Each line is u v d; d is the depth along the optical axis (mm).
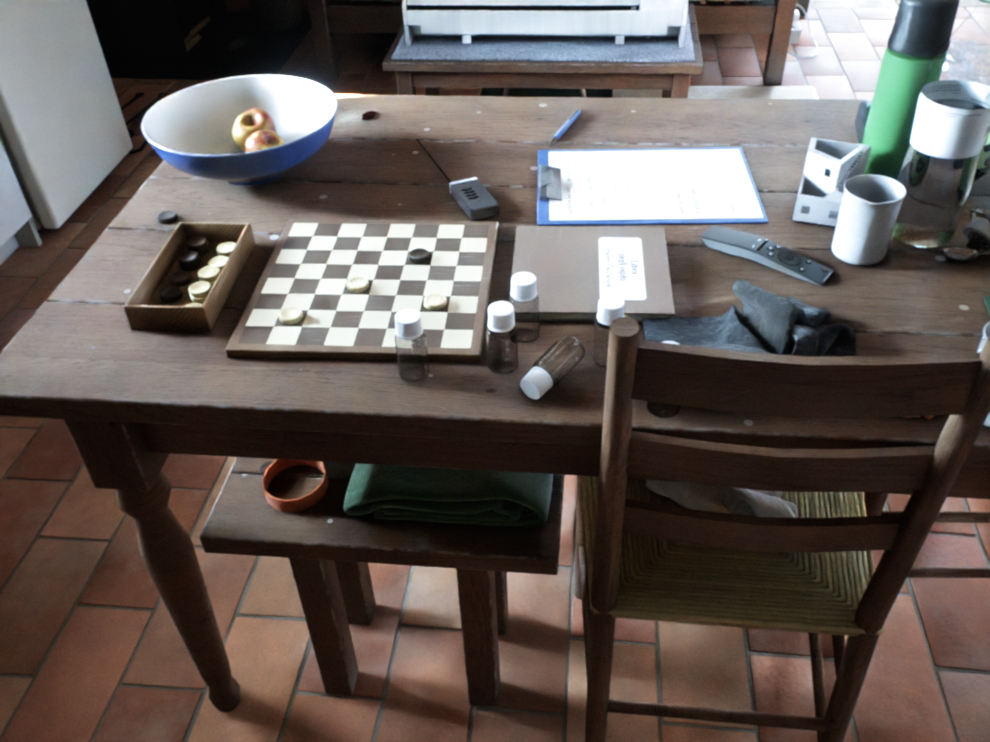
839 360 820
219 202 1364
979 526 1815
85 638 1682
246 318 1114
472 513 1247
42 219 2724
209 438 1141
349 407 1000
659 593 1179
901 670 1577
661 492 1293
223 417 1019
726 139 1469
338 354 1060
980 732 1491
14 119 2526
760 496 1225
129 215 1342
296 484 1340
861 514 1273
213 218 1328
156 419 1033
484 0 2579
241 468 1370
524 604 1704
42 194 2669
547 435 983
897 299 1120
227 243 1249
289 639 1663
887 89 1233
